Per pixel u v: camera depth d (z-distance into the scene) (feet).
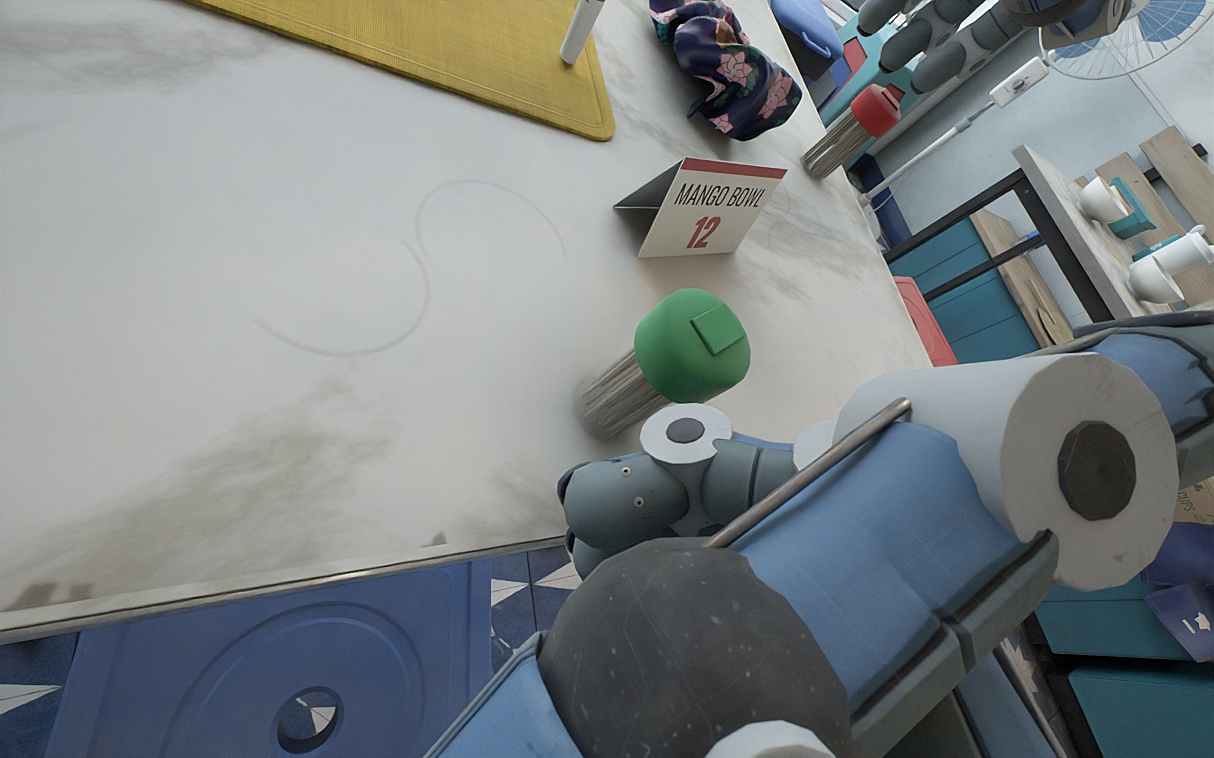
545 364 0.694
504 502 0.586
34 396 0.415
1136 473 0.192
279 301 0.545
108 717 0.974
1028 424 0.181
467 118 0.808
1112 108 5.834
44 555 0.382
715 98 1.185
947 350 3.844
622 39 1.183
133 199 0.511
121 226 0.496
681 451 0.390
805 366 1.030
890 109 1.245
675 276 0.925
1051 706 5.191
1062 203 3.620
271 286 0.547
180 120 0.568
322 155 0.644
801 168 1.426
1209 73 5.205
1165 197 5.453
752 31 1.671
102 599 0.389
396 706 1.212
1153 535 0.192
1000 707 0.216
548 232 0.800
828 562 0.181
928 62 1.113
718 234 0.971
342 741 1.139
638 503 0.378
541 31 1.003
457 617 1.359
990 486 0.181
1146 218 4.225
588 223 0.859
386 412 0.557
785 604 0.171
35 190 0.471
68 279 0.457
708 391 0.513
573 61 0.993
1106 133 5.874
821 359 1.073
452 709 1.269
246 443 0.478
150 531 0.418
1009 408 0.181
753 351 0.958
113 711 0.980
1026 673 5.195
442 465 0.566
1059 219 3.607
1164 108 5.479
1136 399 0.194
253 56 0.650
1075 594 5.107
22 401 0.410
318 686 1.157
